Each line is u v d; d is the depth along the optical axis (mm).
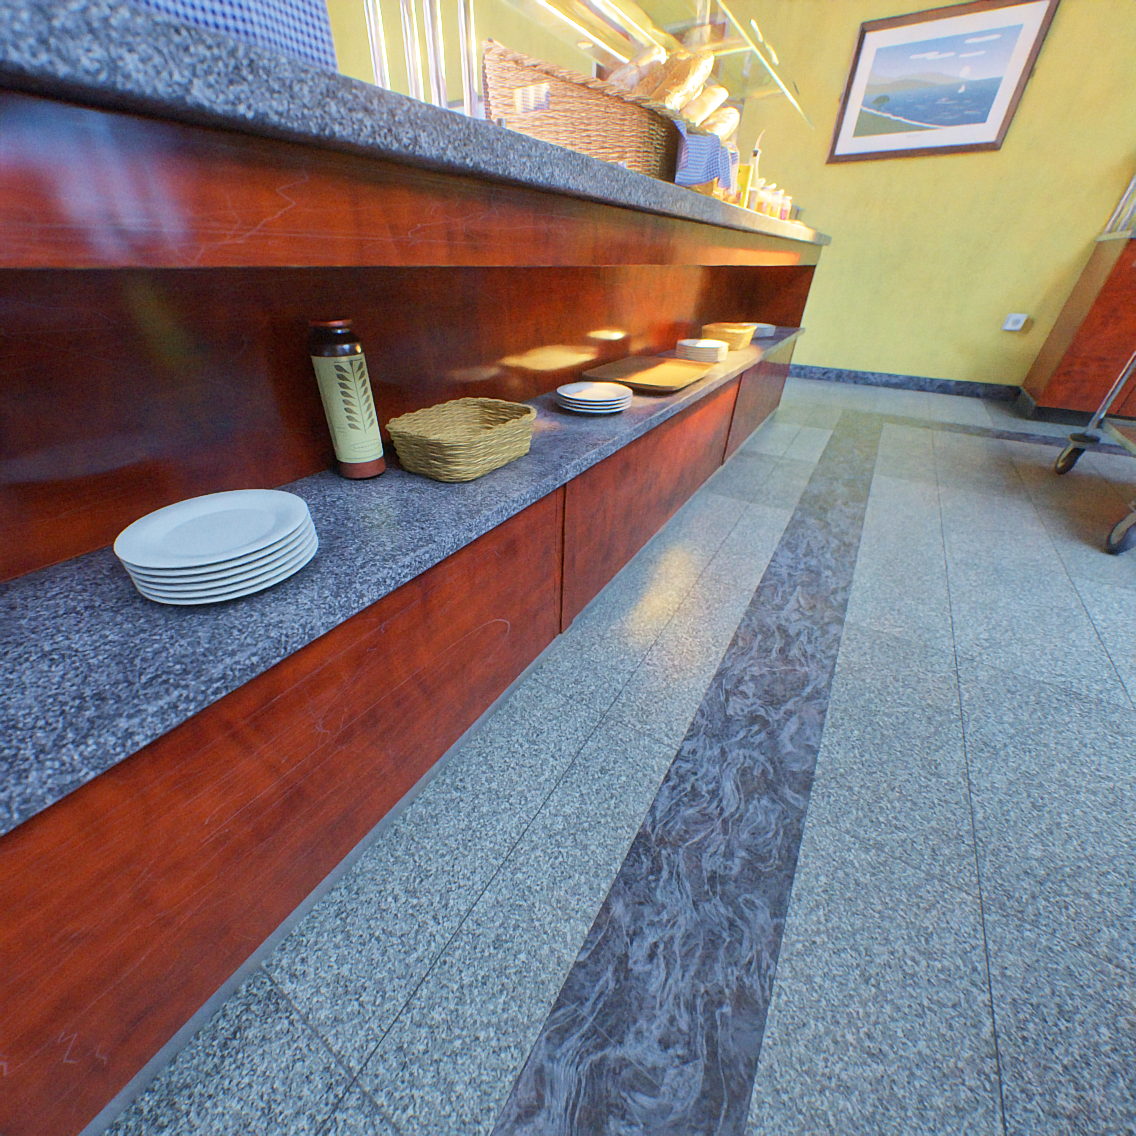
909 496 1838
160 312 550
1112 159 2496
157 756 414
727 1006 574
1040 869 707
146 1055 500
